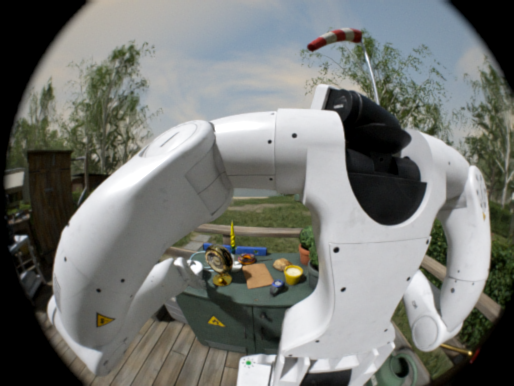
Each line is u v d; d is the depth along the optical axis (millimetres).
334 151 112
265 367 367
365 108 115
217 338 582
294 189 146
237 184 159
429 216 94
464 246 71
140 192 77
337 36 578
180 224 113
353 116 123
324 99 153
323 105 159
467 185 77
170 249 990
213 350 616
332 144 112
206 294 515
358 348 106
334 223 114
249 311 520
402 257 101
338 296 113
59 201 648
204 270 689
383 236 106
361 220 110
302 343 121
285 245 3533
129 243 67
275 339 564
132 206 72
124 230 66
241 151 130
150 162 89
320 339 116
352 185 118
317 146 114
